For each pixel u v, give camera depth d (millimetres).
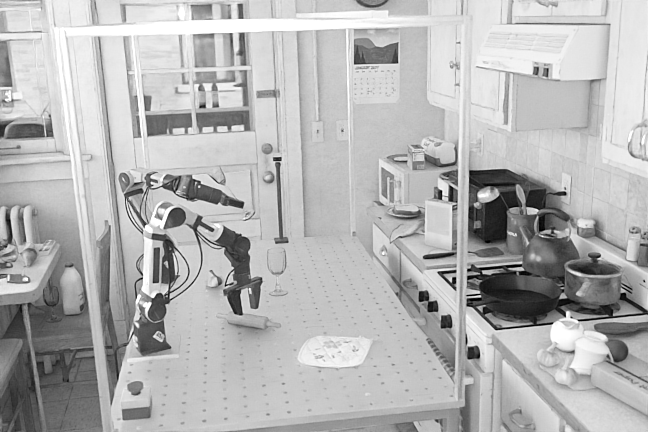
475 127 3870
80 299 3660
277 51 4054
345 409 1897
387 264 3463
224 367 2143
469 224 3157
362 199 4355
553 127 2758
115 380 3981
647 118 1885
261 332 2372
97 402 3759
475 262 2845
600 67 2077
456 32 3138
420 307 2824
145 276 2211
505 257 2880
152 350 2230
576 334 2042
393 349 2225
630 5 1921
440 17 1669
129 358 2191
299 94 4134
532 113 2729
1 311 3937
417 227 3219
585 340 1917
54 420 3604
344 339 2290
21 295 3149
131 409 1871
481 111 2935
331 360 2155
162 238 2177
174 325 2447
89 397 3811
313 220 4332
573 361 1949
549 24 2332
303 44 4070
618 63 1992
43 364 4194
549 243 2627
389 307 2542
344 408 1902
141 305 2224
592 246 2674
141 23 3020
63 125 3927
